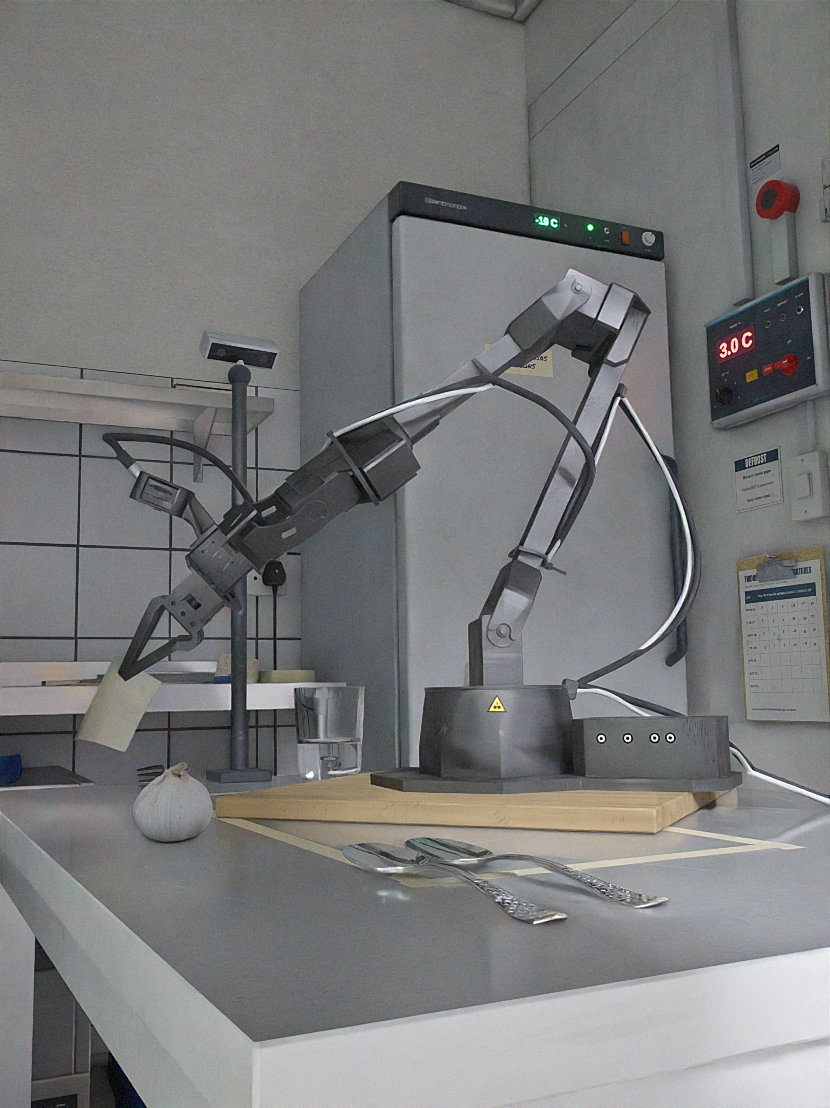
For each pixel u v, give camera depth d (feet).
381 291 6.870
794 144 6.692
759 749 6.778
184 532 8.008
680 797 2.508
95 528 7.744
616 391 3.228
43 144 7.954
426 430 3.096
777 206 6.602
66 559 7.634
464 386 2.986
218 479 8.169
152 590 7.855
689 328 7.566
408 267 6.608
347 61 9.118
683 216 7.674
